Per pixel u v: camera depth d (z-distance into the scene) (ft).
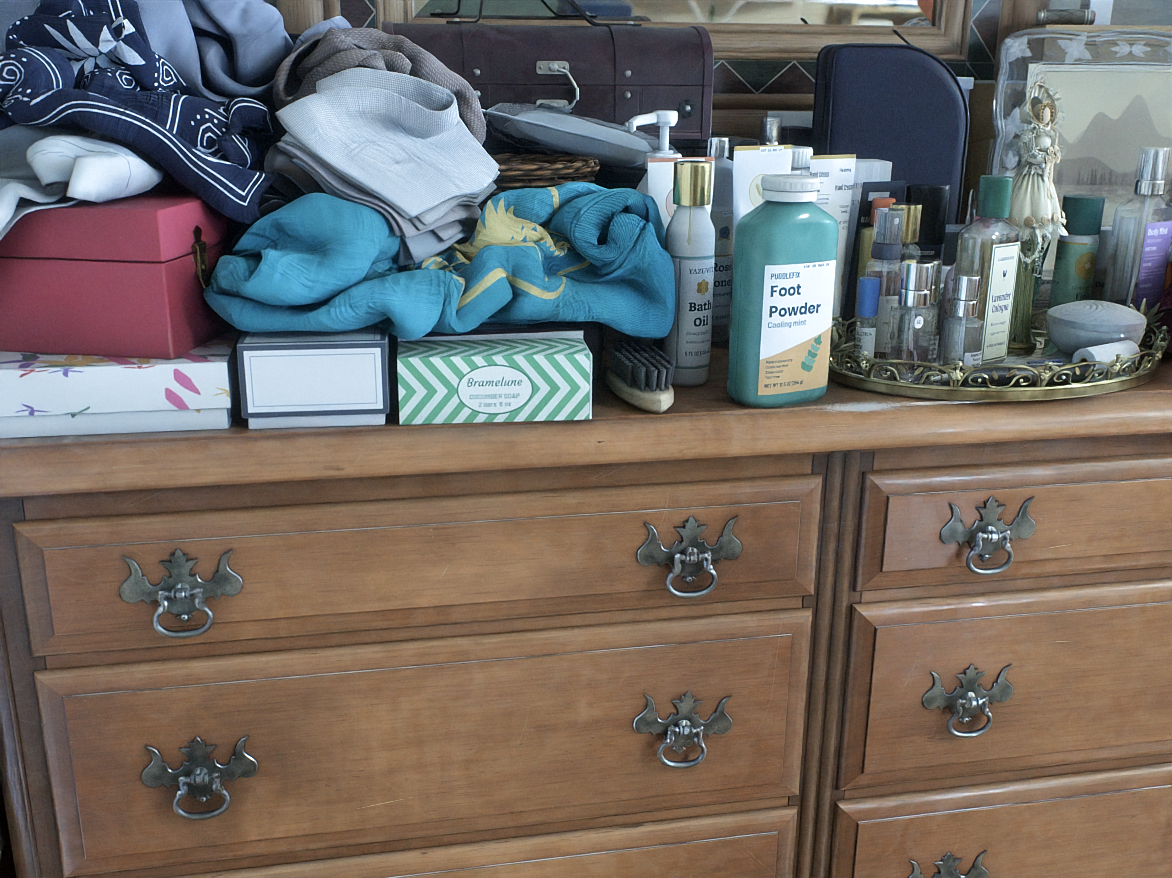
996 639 3.396
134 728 2.964
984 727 3.443
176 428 2.805
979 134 4.414
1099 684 3.518
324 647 3.031
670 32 3.919
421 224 2.956
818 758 3.440
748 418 3.004
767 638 3.246
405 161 3.047
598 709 3.209
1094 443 3.304
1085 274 3.797
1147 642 3.506
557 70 3.797
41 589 2.821
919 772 3.496
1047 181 3.471
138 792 3.018
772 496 3.128
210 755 3.027
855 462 3.162
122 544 2.823
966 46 4.560
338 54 3.162
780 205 2.930
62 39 2.913
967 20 4.530
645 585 3.124
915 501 3.208
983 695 3.439
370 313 2.814
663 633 3.189
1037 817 3.625
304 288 2.754
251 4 3.210
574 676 3.164
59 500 2.793
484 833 3.296
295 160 2.969
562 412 2.913
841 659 3.343
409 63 3.309
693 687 3.247
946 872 3.612
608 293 3.083
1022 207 3.462
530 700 3.160
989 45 4.584
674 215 3.143
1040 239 3.471
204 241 2.887
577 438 2.901
